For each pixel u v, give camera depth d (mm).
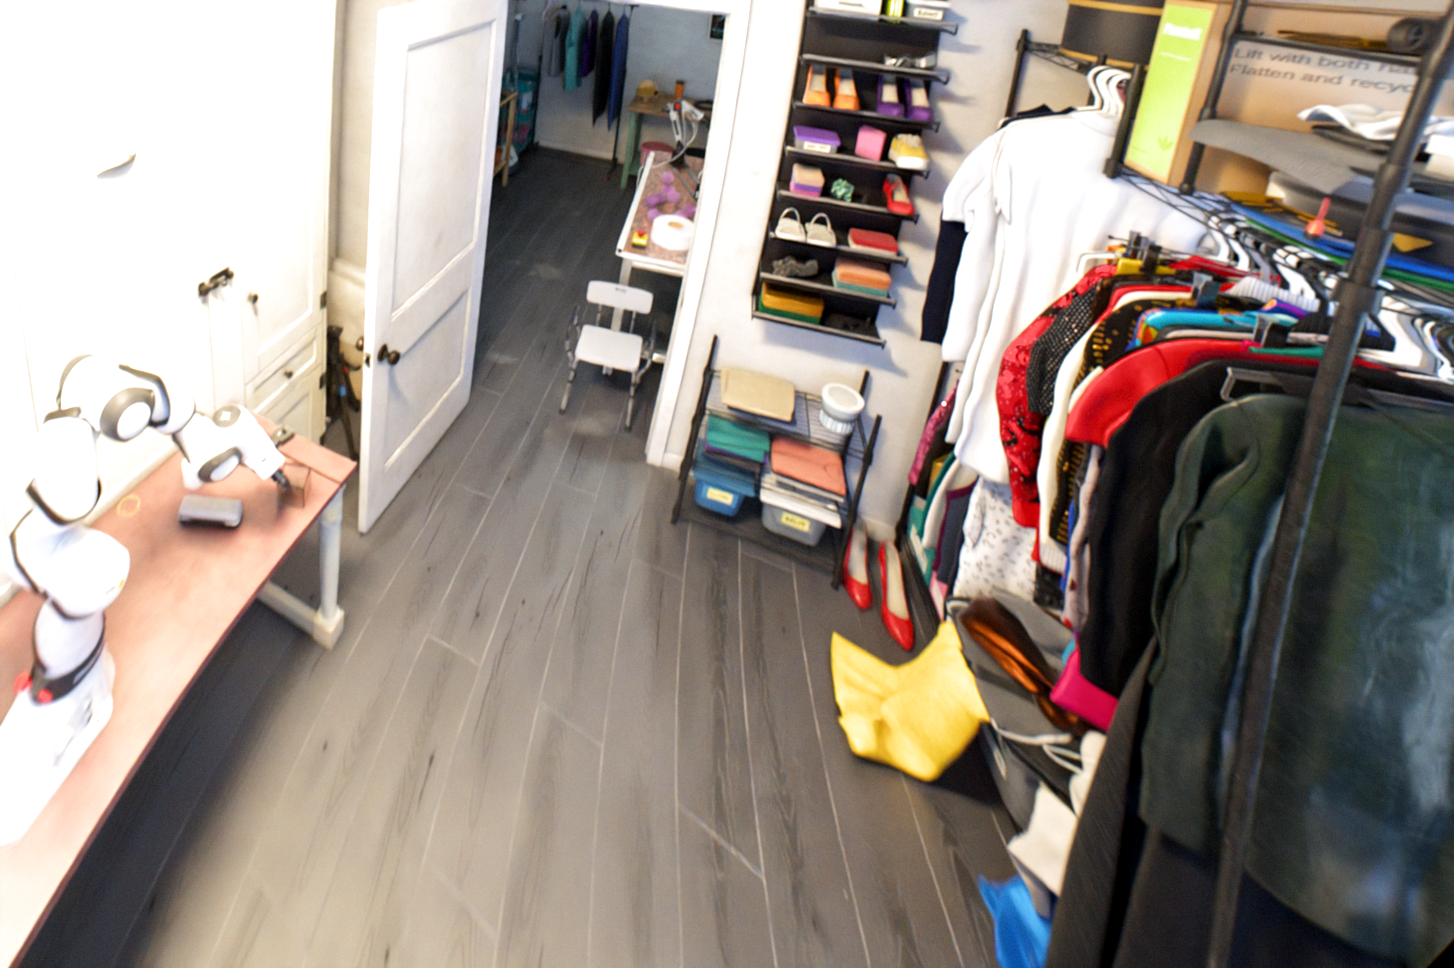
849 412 2007
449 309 2626
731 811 1516
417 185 2225
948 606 1615
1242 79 1161
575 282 4140
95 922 1318
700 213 2445
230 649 1760
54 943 1299
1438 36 872
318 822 1440
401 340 2246
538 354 3384
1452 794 958
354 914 1332
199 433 1364
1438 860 975
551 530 2260
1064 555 1313
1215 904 1069
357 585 1996
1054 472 1301
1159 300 1184
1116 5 1520
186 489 1568
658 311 3815
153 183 1575
